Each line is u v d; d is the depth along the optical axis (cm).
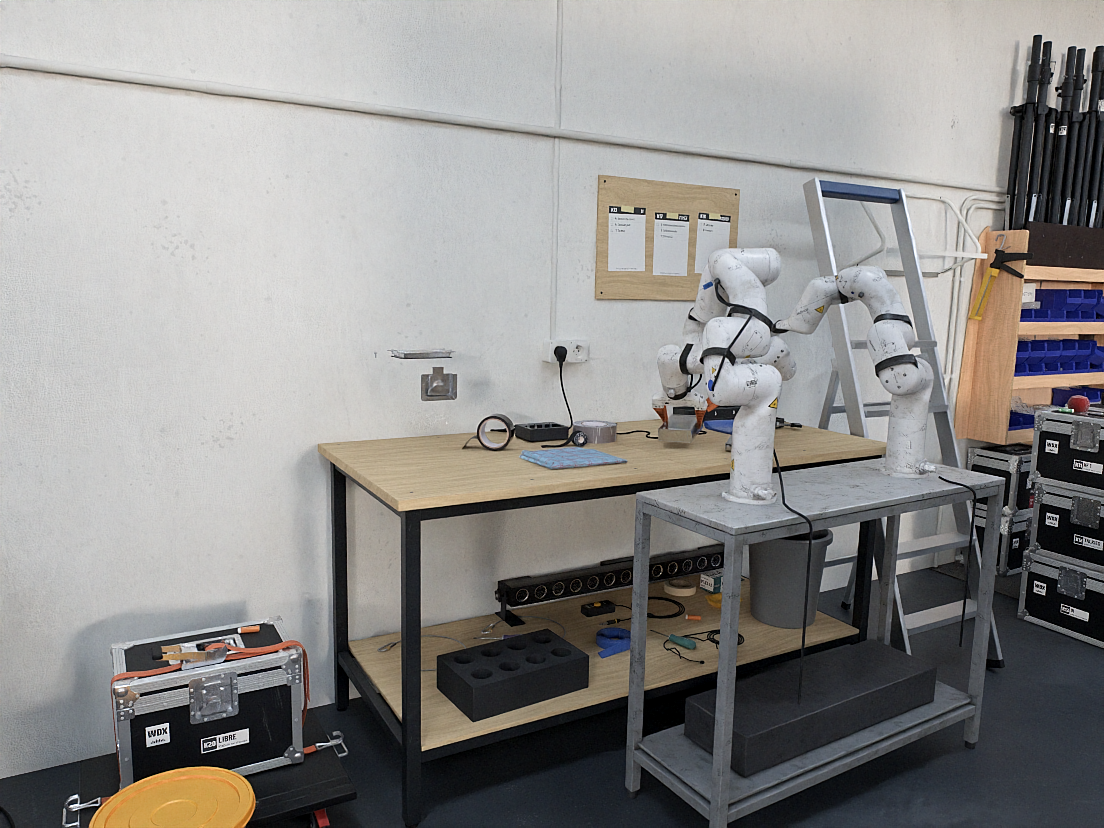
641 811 200.1
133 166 202.9
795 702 204.2
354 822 193.5
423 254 242.8
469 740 196.2
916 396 217.2
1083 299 387.1
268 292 222.7
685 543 309.1
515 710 207.1
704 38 281.5
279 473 230.9
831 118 315.7
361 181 230.9
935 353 292.7
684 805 202.8
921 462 218.1
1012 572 375.4
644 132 274.8
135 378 209.6
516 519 271.1
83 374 203.8
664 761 195.1
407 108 232.0
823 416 285.1
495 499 185.6
